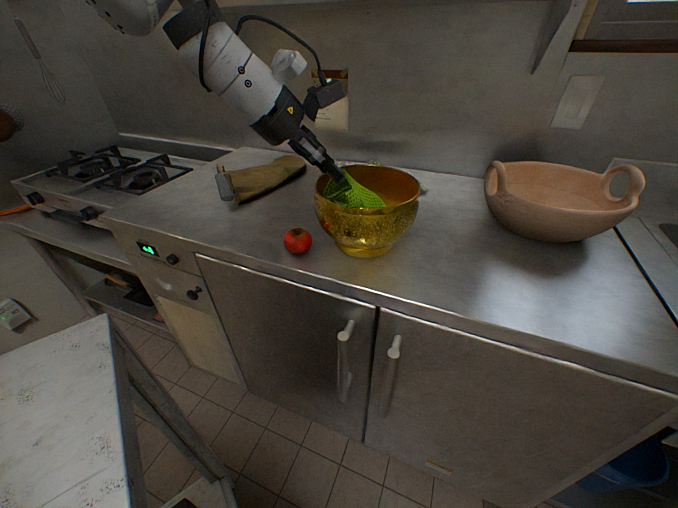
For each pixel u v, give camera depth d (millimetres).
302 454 992
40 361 378
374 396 722
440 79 800
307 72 926
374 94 887
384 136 948
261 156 1075
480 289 509
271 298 647
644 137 708
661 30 624
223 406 1123
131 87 1241
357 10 783
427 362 563
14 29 1047
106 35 1139
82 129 1300
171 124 1274
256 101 360
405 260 575
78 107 1269
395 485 922
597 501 794
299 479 937
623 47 626
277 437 1035
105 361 377
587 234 554
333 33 836
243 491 914
